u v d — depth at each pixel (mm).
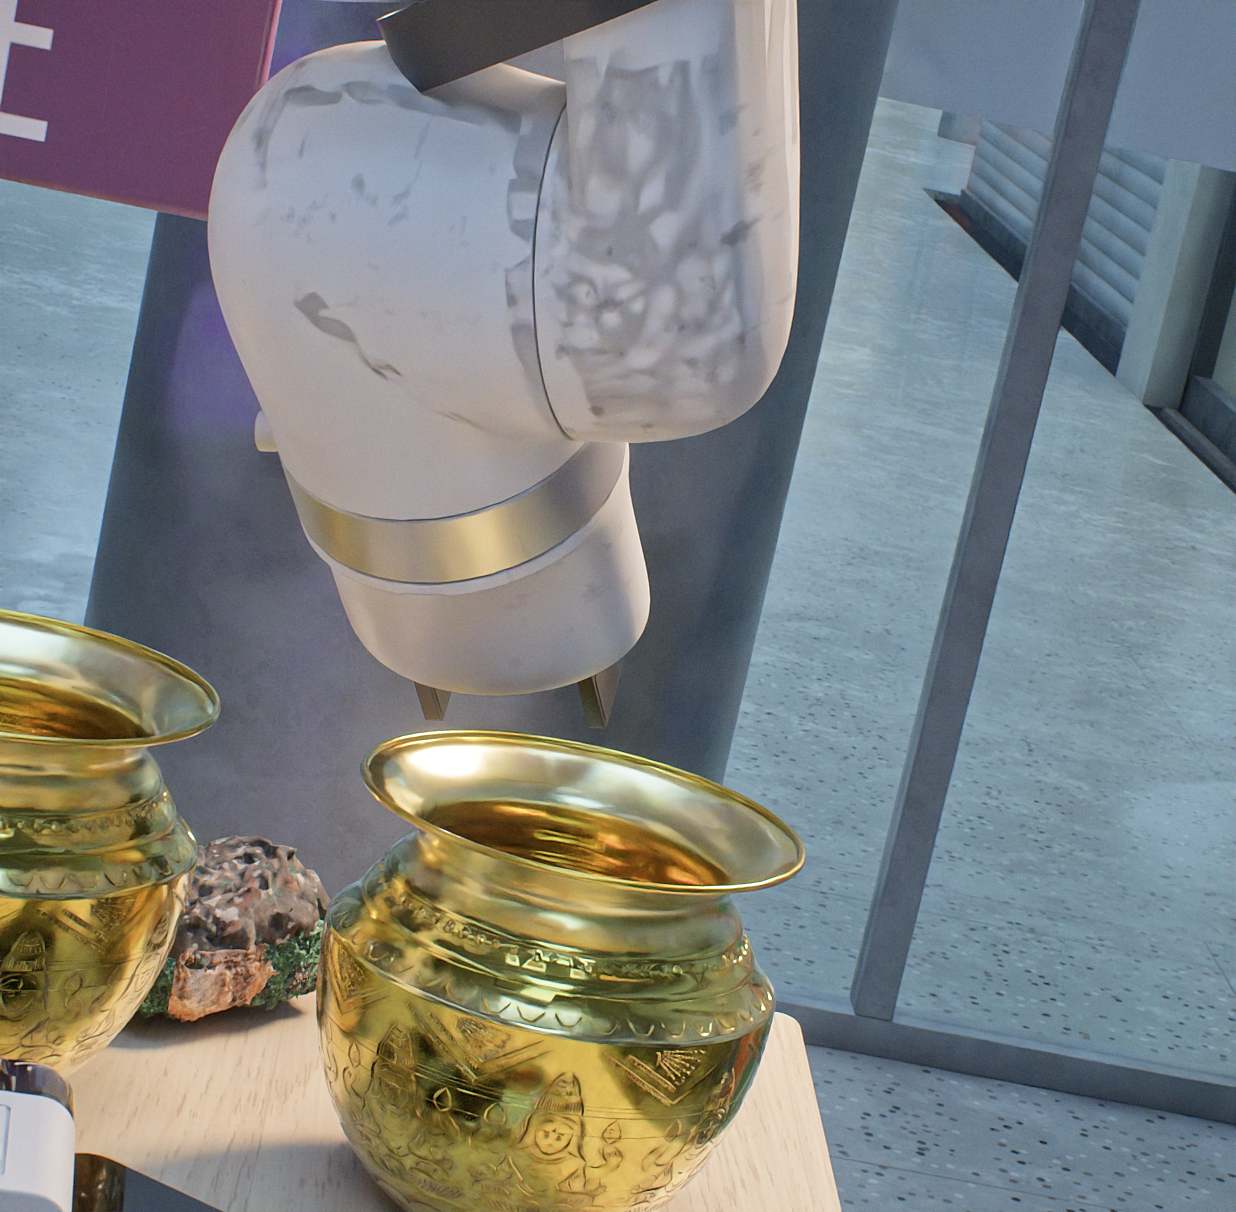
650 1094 737
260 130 688
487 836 812
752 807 801
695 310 669
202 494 2608
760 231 674
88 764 758
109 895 753
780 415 2678
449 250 672
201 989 848
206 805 2628
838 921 4217
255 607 2587
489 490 717
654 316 668
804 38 2540
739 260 671
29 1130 551
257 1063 849
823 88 2577
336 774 2589
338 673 2573
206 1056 846
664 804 808
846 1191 3360
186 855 785
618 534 759
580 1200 747
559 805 809
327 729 2583
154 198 861
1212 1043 4057
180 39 852
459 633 766
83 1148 777
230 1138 800
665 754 2687
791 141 689
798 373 2689
